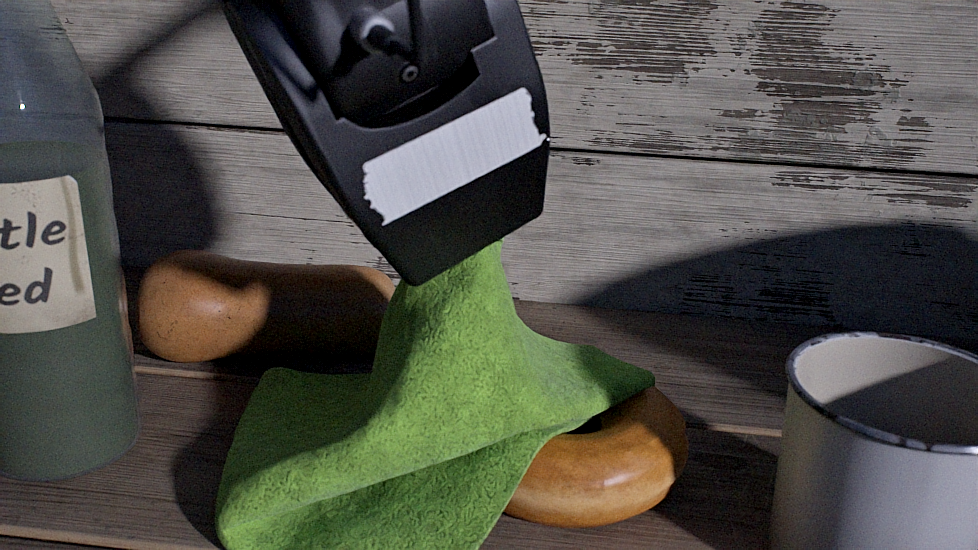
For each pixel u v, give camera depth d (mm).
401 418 357
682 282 577
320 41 290
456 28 307
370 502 379
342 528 366
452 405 361
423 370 362
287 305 486
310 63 299
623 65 533
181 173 596
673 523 393
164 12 559
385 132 316
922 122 522
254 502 362
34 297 371
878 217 545
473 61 321
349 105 306
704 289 576
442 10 301
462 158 332
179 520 386
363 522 367
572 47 533
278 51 297
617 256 576
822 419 328
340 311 491
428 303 377
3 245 361
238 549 362
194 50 565
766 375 512
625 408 408
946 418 376
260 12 299
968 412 368
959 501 315
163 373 499
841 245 554
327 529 368
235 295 482
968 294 555
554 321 566
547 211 572
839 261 558
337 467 357
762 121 534
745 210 554
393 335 391
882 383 384
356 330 494
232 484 371
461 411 362
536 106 336
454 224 349
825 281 564
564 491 369
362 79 301
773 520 370
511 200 358
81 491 402
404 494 377
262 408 443
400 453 360
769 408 481
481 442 369
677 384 500
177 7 557
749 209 554
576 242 577
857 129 528
